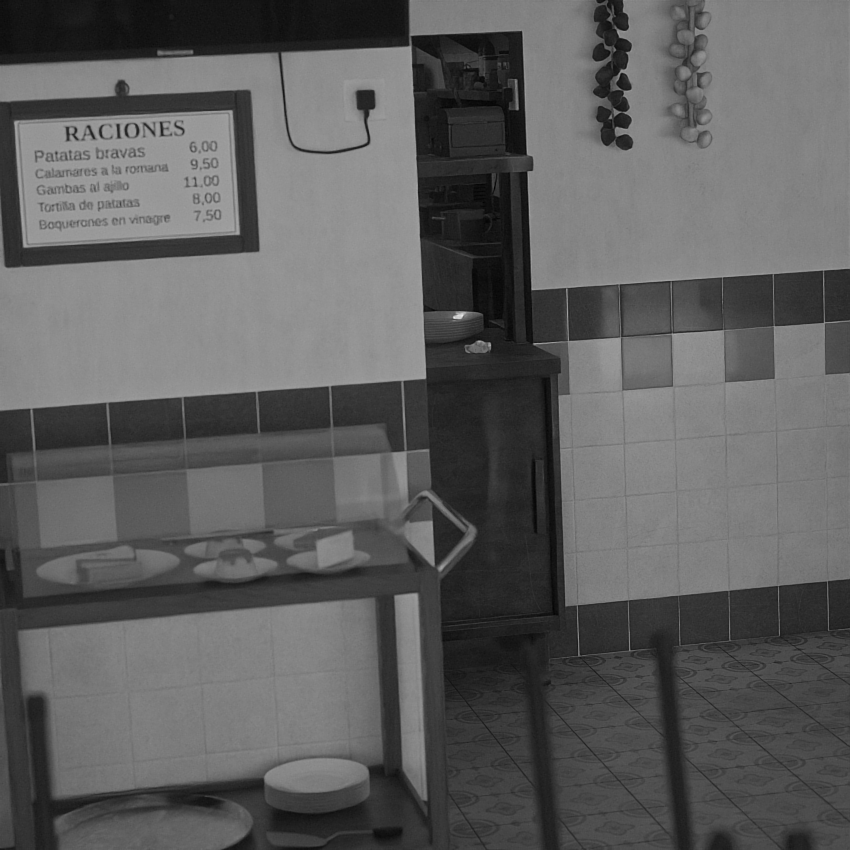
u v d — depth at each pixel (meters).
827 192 6.148
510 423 5.821
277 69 4.338
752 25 6.027
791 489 6.263
